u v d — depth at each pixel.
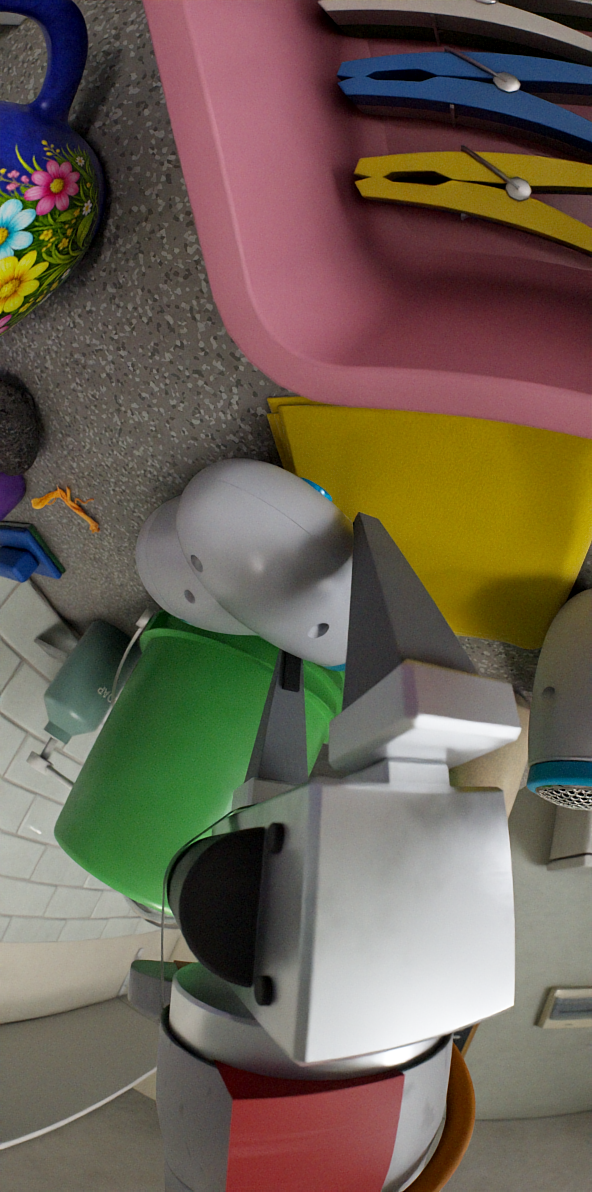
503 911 0.050
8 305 0.077
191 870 0.062
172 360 0.142
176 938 0.901
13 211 0.052
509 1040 0.861
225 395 0.148
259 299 0.064
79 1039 0.360
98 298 0.125
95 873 0.163
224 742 0.215
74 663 0.382
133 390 0.160
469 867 0.055
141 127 0.064
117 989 0.617
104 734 0.230
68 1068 0.255
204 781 0.201
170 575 0.148
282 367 0.072
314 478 0.158
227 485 0.111
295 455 0.152
